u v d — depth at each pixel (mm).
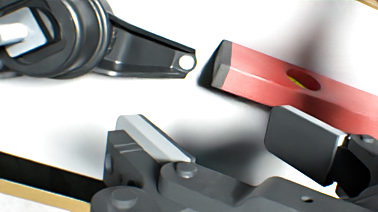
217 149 408
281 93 317
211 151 409
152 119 385
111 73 285
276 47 353
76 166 410
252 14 336
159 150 107
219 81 309
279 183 90
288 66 352
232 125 393
